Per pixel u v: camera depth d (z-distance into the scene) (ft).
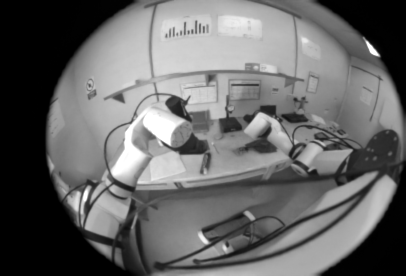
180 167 1.980
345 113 4.838
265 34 1.922
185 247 2.081
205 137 2.802
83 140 1.862
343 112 5.006
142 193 3.861
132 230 1.771
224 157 2.217
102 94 1.846
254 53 2.404
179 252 1.820
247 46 2.221
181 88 2.716
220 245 2.022
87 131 2.138
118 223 0.275
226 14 1.303
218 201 3.942
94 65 0.937
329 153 0.679
